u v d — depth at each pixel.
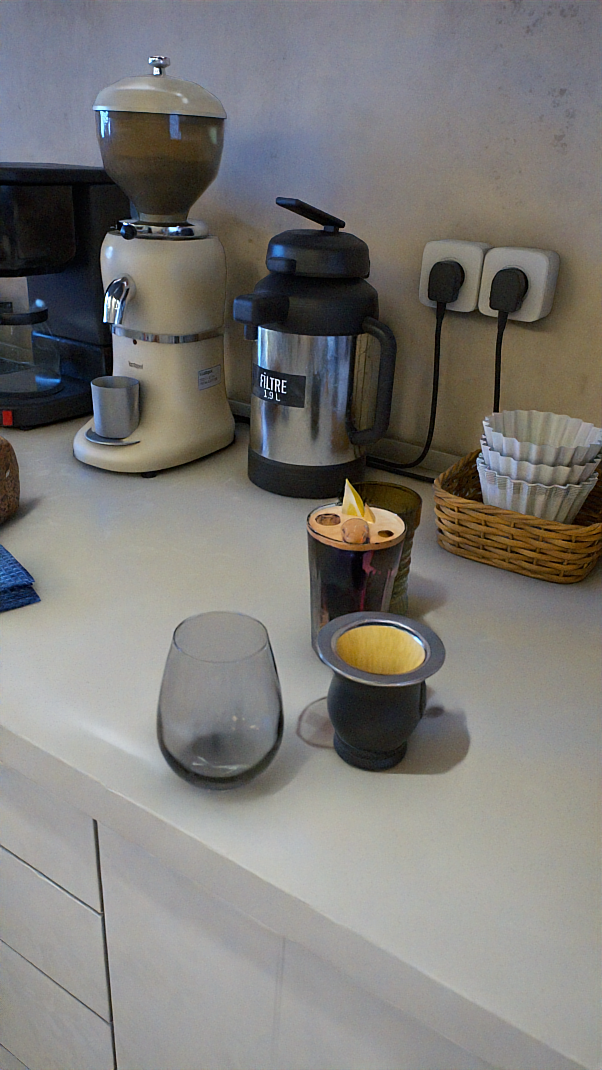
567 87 0.905
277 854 0.514
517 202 0.976
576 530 0.818
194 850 0.527
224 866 0.515
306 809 0.550
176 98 0.940
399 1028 0.509
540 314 0.967
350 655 0.595
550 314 0.999
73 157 1.331
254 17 1.077
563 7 0.881
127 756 0.588
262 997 0.584
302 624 0.763
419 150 1.018
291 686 0.674
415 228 1.056
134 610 0.770
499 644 0.749
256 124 1.129
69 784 0.586
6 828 0.717
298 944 0.500
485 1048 0.439
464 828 0.542
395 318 1.115
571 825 0.550
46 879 0.710
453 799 0.566
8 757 0.623
